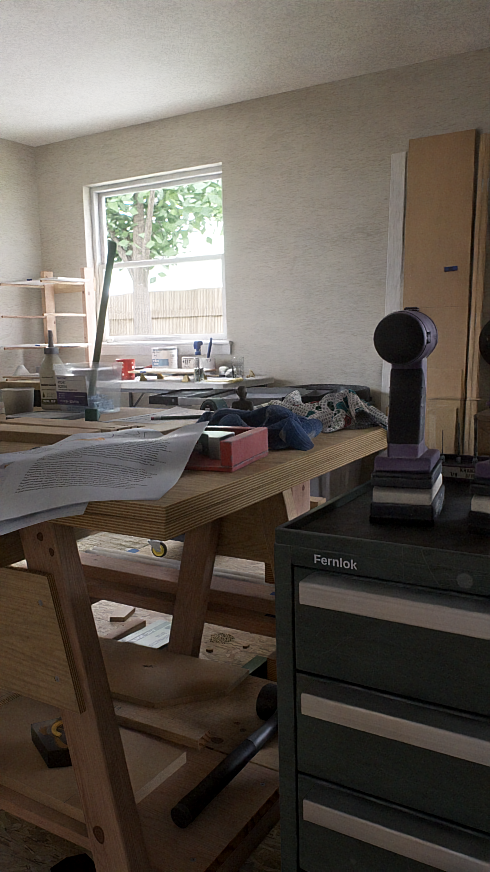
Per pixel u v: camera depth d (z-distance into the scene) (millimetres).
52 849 1474
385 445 1290
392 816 750
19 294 5373
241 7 3179
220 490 831
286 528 795
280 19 3313
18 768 1182
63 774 1163
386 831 733
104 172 5113
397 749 752
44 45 3536
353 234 4219
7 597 976
